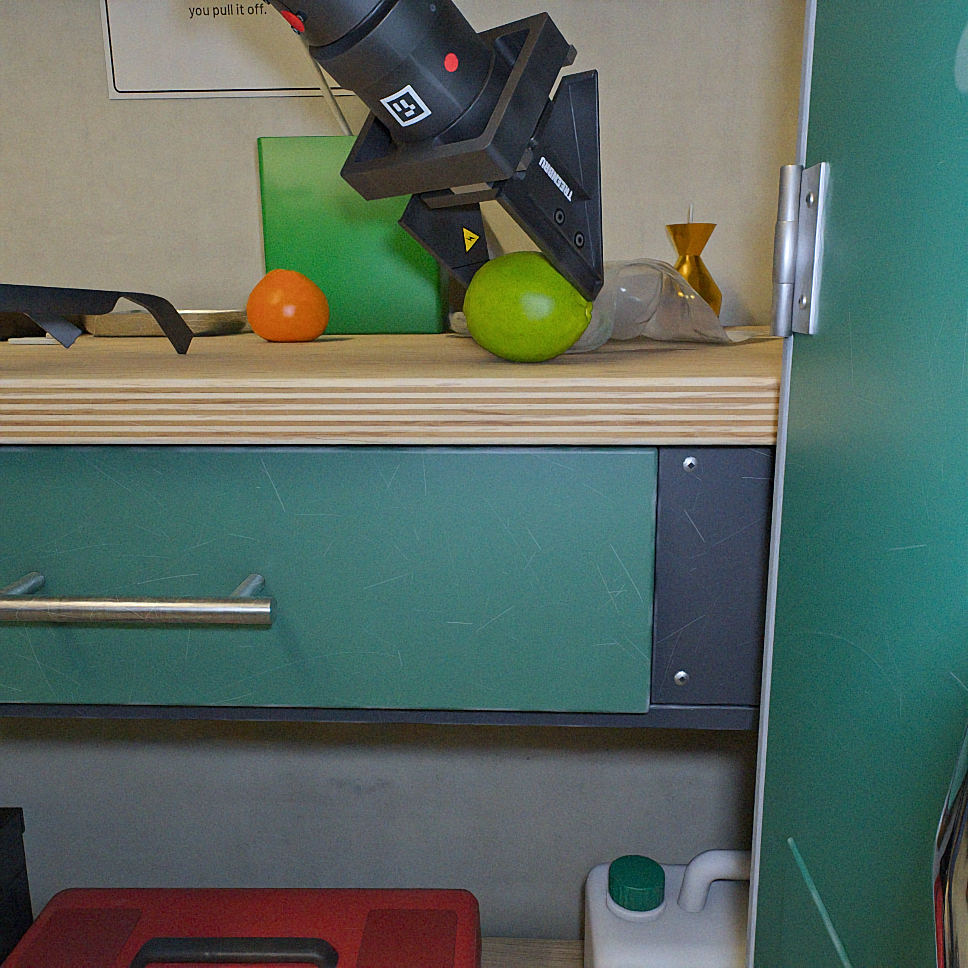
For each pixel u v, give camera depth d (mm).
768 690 365
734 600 443
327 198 742
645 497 418
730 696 454
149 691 454
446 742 982
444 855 1013
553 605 432
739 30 811
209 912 799
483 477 420
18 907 920
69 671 454
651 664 455
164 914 798
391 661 443
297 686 449
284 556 434
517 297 437
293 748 994
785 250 322
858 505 264
